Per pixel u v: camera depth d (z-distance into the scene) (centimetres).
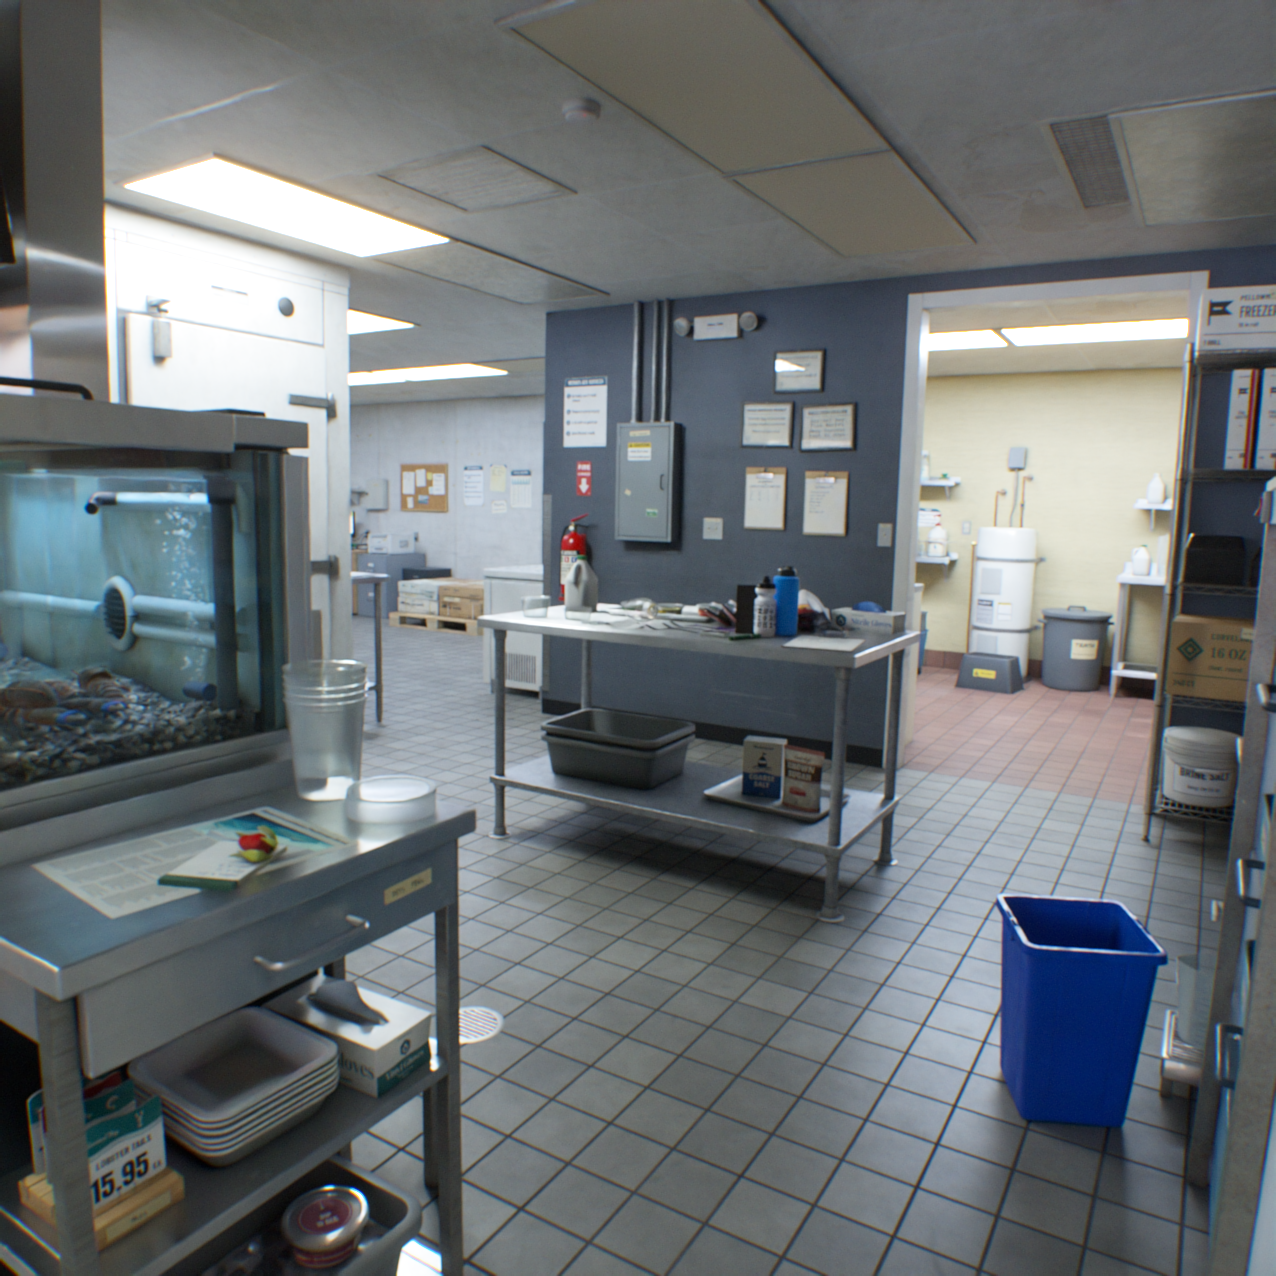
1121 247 398.9
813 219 372.0
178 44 236.0
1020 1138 200.5
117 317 372.8
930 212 358.3
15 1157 112.9
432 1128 180.6
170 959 94.0
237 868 105.6
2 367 186.8
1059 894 332.9
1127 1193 183.6
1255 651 172.1
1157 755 384.8
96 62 185.4
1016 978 209.6
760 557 518.2
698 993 260.5
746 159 309.0
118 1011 89.6
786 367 498.5
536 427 1015.5
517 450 1031.6
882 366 473.4
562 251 433.2
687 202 358.7
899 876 347.5
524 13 218.7
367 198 360.4
